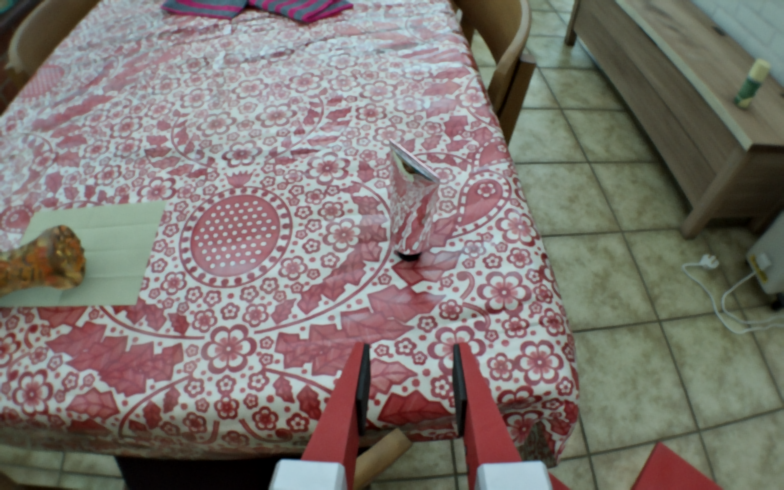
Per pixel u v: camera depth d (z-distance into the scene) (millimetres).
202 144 496
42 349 331
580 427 1009
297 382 322
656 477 432
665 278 1273
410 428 336
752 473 899
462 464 964
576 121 1740
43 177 469
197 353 340
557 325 353
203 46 646
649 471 436
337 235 414
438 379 325
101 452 365
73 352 331
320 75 581
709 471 915
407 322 359
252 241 410
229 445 323
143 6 771
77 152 495
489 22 808
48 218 427
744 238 1373
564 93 1864
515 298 367
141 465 537
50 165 482
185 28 691
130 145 499
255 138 501
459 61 588
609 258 1320
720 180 1170
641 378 1079
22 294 367
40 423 308
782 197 1227
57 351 330
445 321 359
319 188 451
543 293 369
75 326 350
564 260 1316
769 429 964
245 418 312
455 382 158
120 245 405
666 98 1407
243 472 537
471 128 509
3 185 462
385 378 324
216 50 635
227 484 527
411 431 351
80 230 417
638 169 1574
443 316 362
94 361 327
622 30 1624
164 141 502
